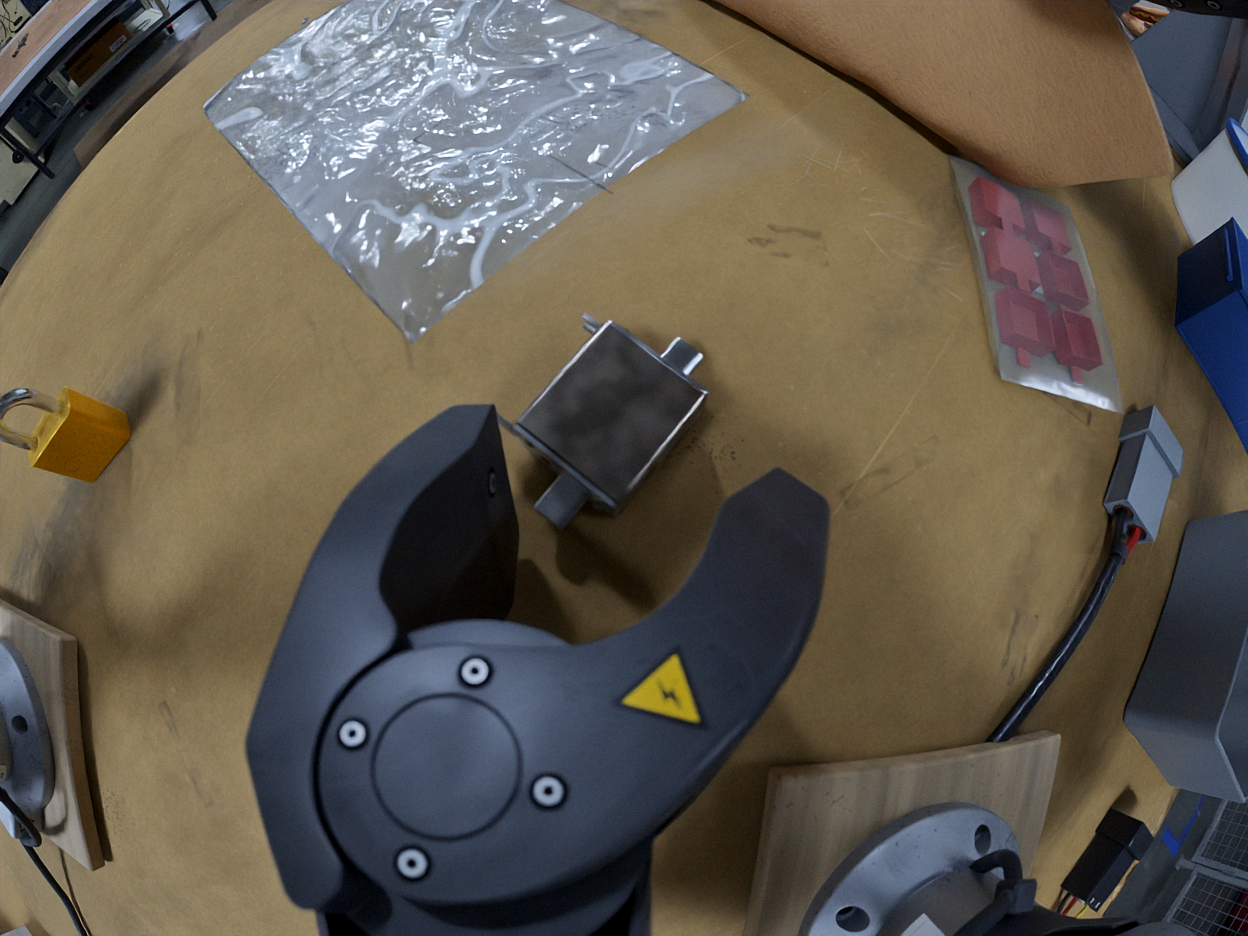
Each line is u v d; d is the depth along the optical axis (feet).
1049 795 0.509
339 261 0.710
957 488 0.650
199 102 0.821
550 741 0.235
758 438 0.661
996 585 0.625
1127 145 0.374
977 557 0.632
